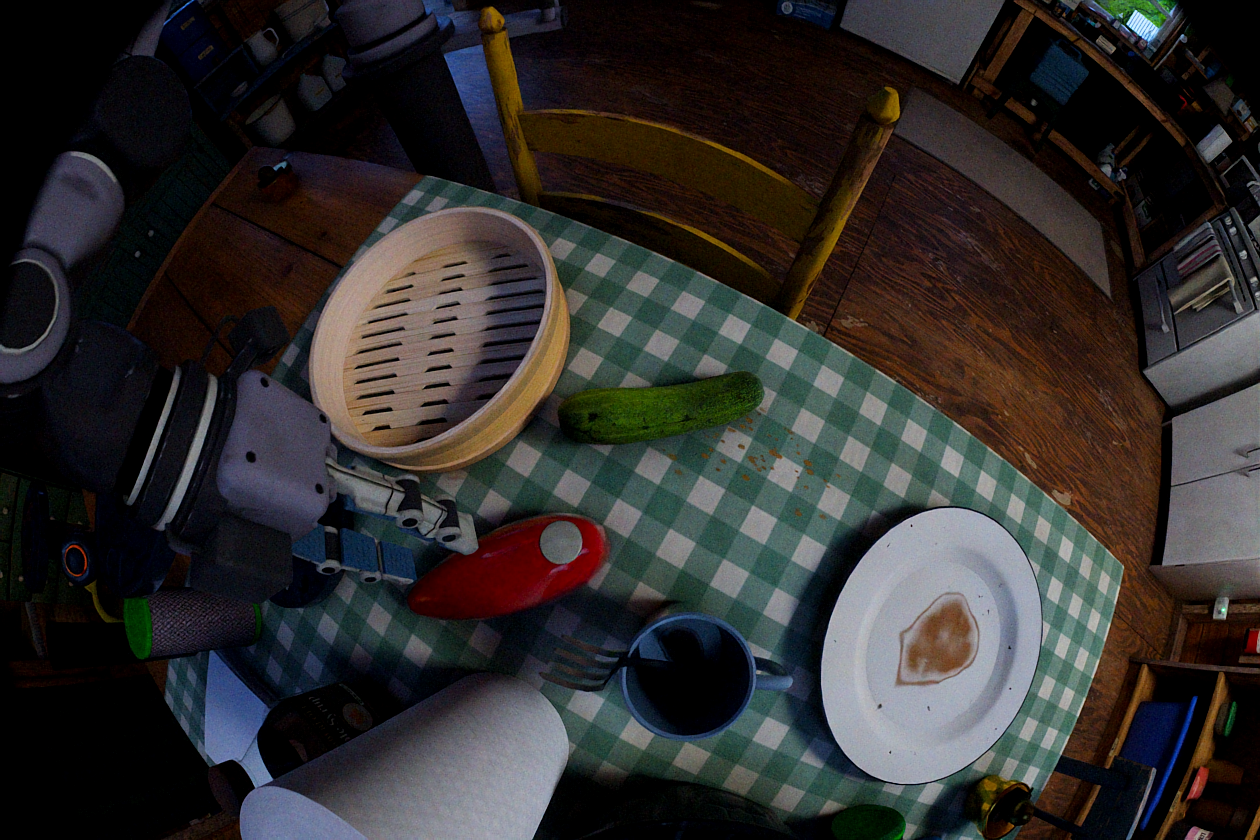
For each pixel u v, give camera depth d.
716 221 1.290
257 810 0.089
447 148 0.485
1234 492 0.693
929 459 0.365
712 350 0.378
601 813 0.257
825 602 0.338
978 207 1.391
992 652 0.325
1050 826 0.883
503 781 0.188
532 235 0.327
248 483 0.097
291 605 0.293
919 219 1.342
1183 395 1.103
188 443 0.080
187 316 0.389
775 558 0.344
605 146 0.361
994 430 1.176
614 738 0.312
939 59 1.492
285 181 0.407
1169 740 0.635
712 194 0.371
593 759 0.308
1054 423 1.193
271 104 1.102
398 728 0.180
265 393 0.111
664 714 0.256
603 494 0.351
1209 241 0.704
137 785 0.319
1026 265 1.339
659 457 0.358
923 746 0.299
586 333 0.379
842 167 0.261
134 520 0.067
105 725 0.333
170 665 0.287
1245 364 0.675
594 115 0.323
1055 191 1.493
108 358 0.050
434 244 0.370
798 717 0.318
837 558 0.345
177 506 0.079
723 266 0.456
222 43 0.532
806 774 0.308
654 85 1.467
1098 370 1.257
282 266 0.401
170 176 0.717
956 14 1.140
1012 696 0.302
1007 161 1.501
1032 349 1.250
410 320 0.361
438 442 0.290
